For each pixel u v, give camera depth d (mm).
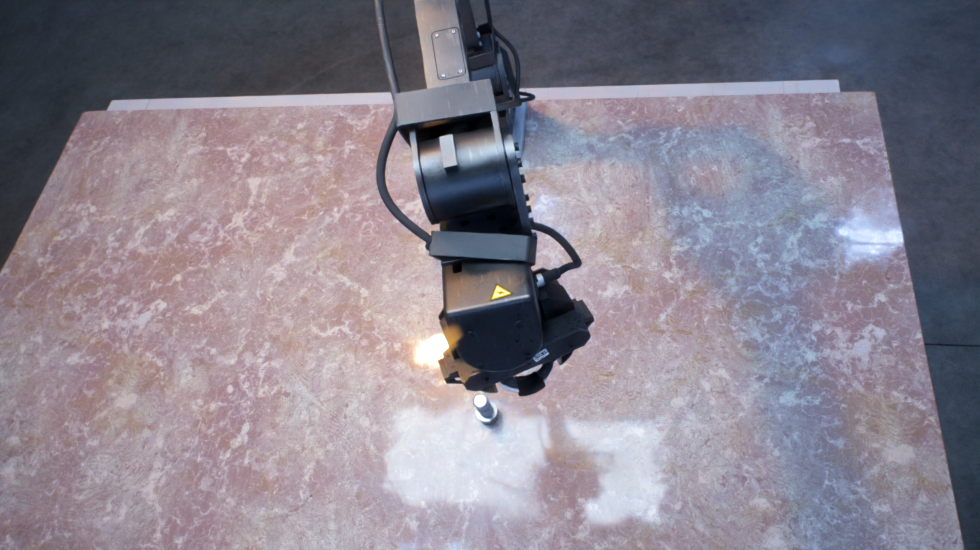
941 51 2038
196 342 1029
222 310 1050
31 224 1202
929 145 1890
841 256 931
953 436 1523
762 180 1009
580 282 975
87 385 1023
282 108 1242
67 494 943
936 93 1969
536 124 1129
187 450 946
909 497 777
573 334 534
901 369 846
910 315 877
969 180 1820
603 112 1119
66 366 1045
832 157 1009
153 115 1288
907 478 786
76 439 982
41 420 1006
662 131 1081
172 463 940
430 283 1014
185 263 1105
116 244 1148
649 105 1111
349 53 2447
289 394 963
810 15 2188
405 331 982
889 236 934
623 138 1087
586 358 918
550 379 912
